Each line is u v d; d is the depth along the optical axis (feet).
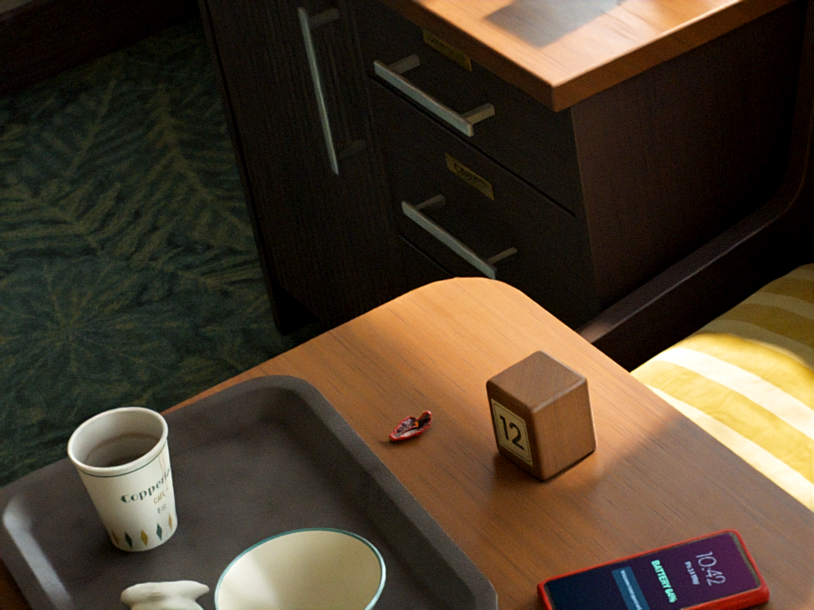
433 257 9.320
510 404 6.150
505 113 8.205
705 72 7.981
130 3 14.059
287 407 6.619
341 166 9.798
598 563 5.917
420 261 9.457
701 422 7.279
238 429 6.615
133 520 6.174
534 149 8.123
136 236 12.356
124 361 11.426
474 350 6.753
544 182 8.162
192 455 6.553
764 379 7.314
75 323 11.774
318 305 10.757
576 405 6.170
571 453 6.226
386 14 8.742
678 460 6.195
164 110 13.428
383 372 6.740
